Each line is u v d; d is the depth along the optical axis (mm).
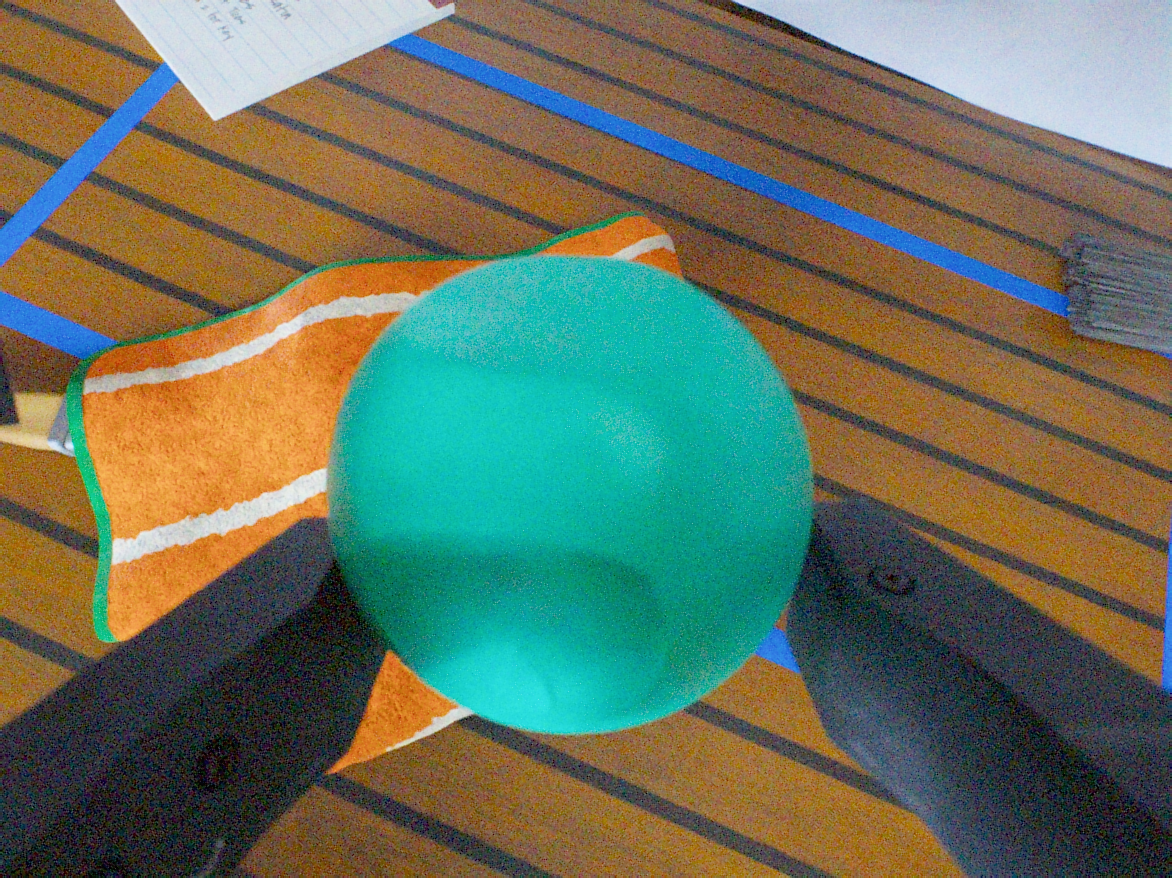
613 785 230
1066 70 345
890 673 73
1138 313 310
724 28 381
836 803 234
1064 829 56
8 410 88
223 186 307
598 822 225
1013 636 66
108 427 241
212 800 68
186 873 66
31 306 276
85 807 54
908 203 344
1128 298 313
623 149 339
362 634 91
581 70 357
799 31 802
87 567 240
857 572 77
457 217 313
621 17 376
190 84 320
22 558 239
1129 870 51
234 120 322
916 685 71
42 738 59
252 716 72
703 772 234
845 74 376
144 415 245
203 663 67
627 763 233
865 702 78
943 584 74
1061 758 56
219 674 67
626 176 333
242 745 71
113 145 310
